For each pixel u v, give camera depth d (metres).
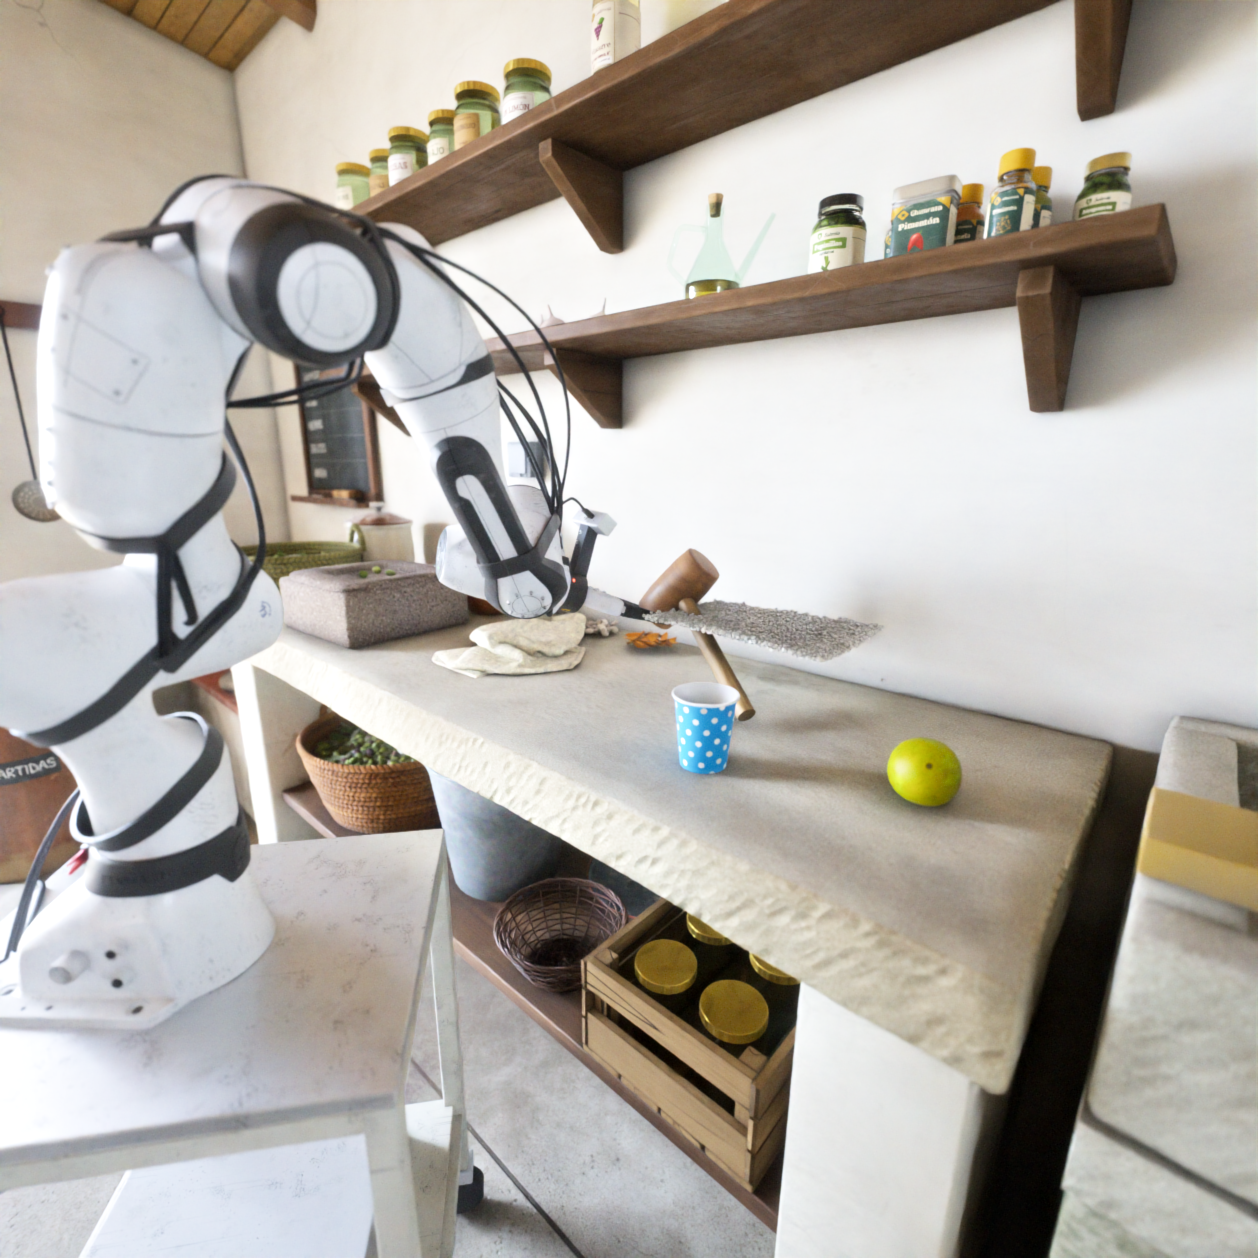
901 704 0.946
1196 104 0.679
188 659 0.544
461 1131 0.930
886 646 1.011
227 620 0.566
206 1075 0.511
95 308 0.412
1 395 1.875
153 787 0.545
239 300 0.430
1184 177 0.695
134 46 1.956
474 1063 1.253
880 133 0.883
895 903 0.517
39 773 1.736
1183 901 0.436
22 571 1.975
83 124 1.903
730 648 1.213
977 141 0.812
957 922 0.496
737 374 1.096
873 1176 0.584
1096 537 0.804
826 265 0.849
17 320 1.855
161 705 2.309
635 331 0.981
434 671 1.081
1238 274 0.681
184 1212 0.719
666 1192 1.034
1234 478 0.711
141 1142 0.474
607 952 0.883
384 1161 0.516
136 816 0.545
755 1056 0.729
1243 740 0.698
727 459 1.141
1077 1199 0.486
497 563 0.711
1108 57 0.666
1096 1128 0.440
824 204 0.844
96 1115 0.480
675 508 1.239
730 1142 0.743
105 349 0.419
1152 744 0.805
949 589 0.932
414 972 0.616
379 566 1.439
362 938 0.659
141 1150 0.477
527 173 1.177
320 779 1.399
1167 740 0.695
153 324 0.426
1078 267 0.650
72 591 0.492
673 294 1.153
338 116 1.768
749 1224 0.991
